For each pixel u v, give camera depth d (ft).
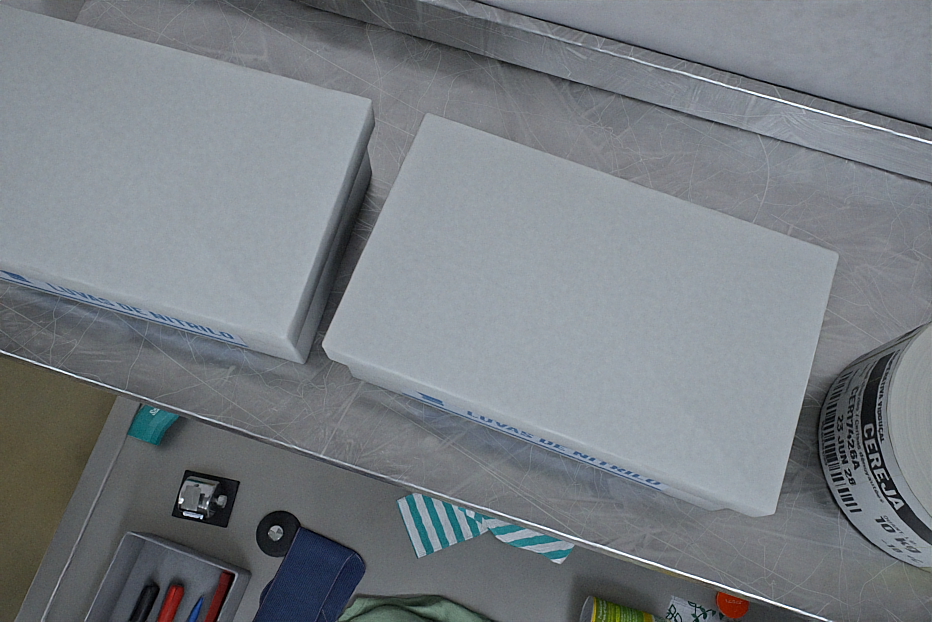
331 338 1.157
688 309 1.182
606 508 1.319
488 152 1.253
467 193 1.231
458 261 1.197
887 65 1.321
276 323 1.163
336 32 1.583
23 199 1.213
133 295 1.171
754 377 1.153
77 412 6.143
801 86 1.431
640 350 1.162
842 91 1.410
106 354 1.378
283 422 1.350
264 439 1.346
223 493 3.419
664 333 1.170
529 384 1.143
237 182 1.229
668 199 1.235
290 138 1.254
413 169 1.241
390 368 1.146
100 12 1.585
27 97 1.265
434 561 3.373
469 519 3.420
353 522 3.413
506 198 1.230
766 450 1.122
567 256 1.203
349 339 1.157
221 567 3.114
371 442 1.343
